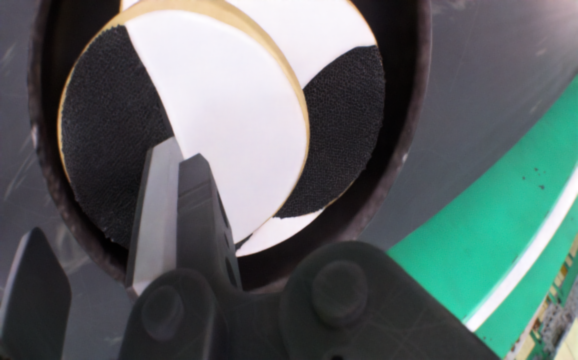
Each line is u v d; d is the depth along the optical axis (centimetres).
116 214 10.3
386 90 15.5
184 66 8.0
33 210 13.4
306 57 10.4
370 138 13.9
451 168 25.8
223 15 7.6
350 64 11.4
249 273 16.0
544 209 23.4
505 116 26.9
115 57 7.7
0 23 8.3
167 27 7.4
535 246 49.2
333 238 16.2
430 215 27.1
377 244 25.5
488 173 29.2
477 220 25.9
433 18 18.8
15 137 11.4
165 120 8.8
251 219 10.5
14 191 12.3
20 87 10.6
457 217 26.9
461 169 26.6
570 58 32.3
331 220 16.7
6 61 9.5
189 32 7.6
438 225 27.0
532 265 48.4
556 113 31.9
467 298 21.4
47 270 6.3
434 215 27.9
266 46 8.0
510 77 24.9
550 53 27.7
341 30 10.5
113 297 18.0
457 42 20.4
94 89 8.0
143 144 9.1
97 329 18.5
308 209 14.2
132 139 9.0
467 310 20.7
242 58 8.0
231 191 9.9
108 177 9.6
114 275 11.5
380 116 13.7
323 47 10.5
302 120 8.9
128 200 10.1
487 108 24.9
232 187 9.9
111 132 8.8
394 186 23.5
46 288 6.0
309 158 12.8
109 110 8.4
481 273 22.3
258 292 15.3
